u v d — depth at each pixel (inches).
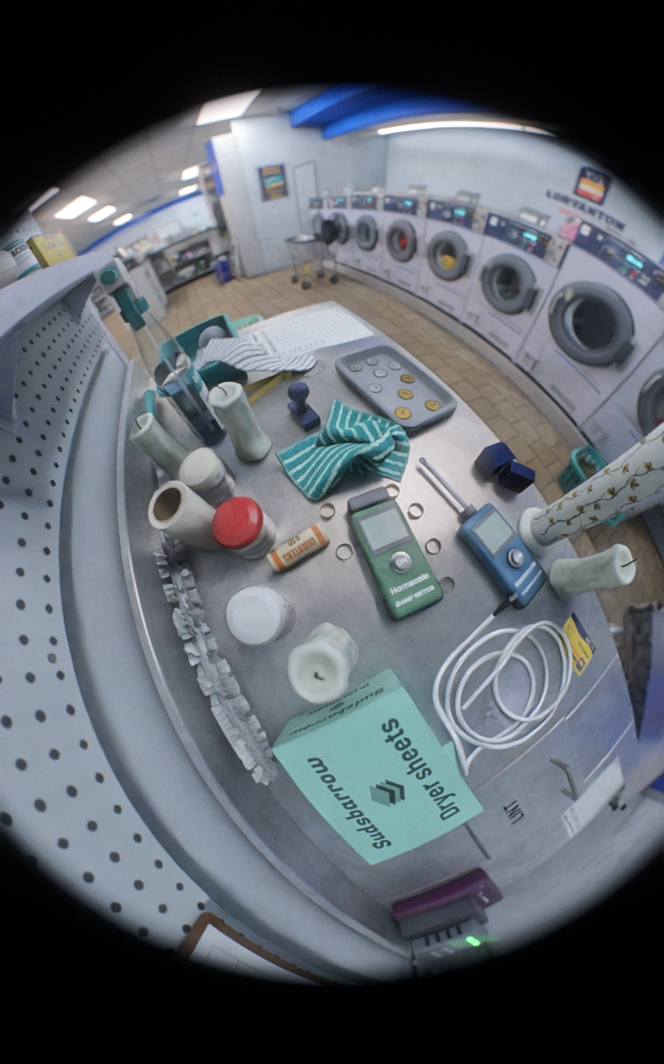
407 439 12.63
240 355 12.90
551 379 49.41
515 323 48.12
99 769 2.74
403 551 10.46
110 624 6.95
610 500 5.83
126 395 12.86
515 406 59.14
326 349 16.61
